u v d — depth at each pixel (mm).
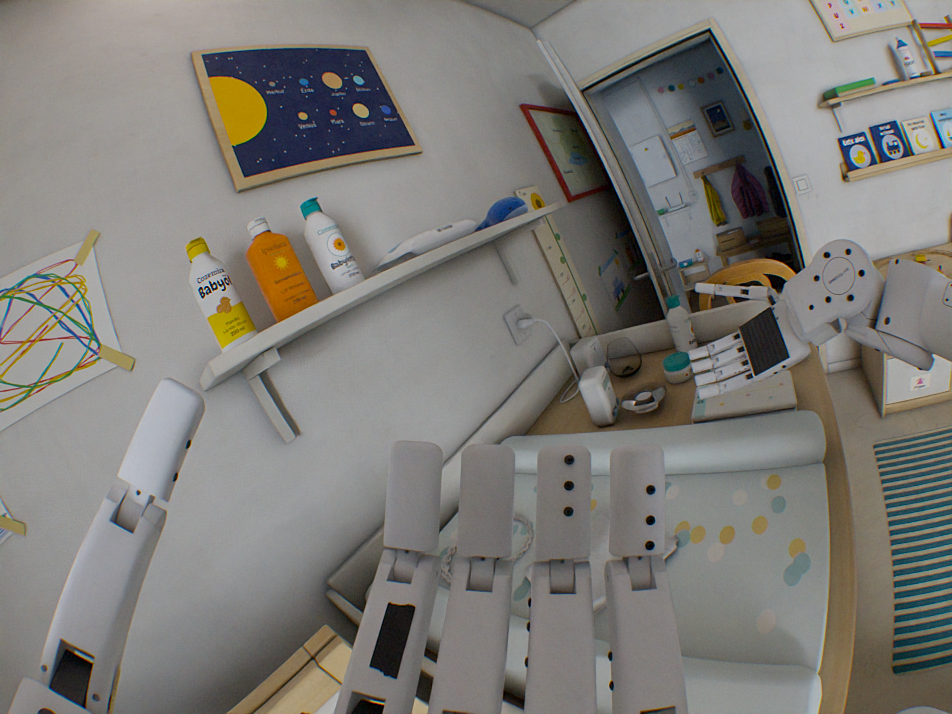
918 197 918
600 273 1516
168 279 454
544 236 1224
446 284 884
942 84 516
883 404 1098
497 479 91
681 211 3608
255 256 463
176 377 448
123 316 395
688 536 410
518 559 524
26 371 263
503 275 1045
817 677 147
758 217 3123
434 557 90
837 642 187
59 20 203
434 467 96
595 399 794
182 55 451
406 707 56
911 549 590
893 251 1135
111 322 378
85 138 328
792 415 434
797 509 339
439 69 1020
